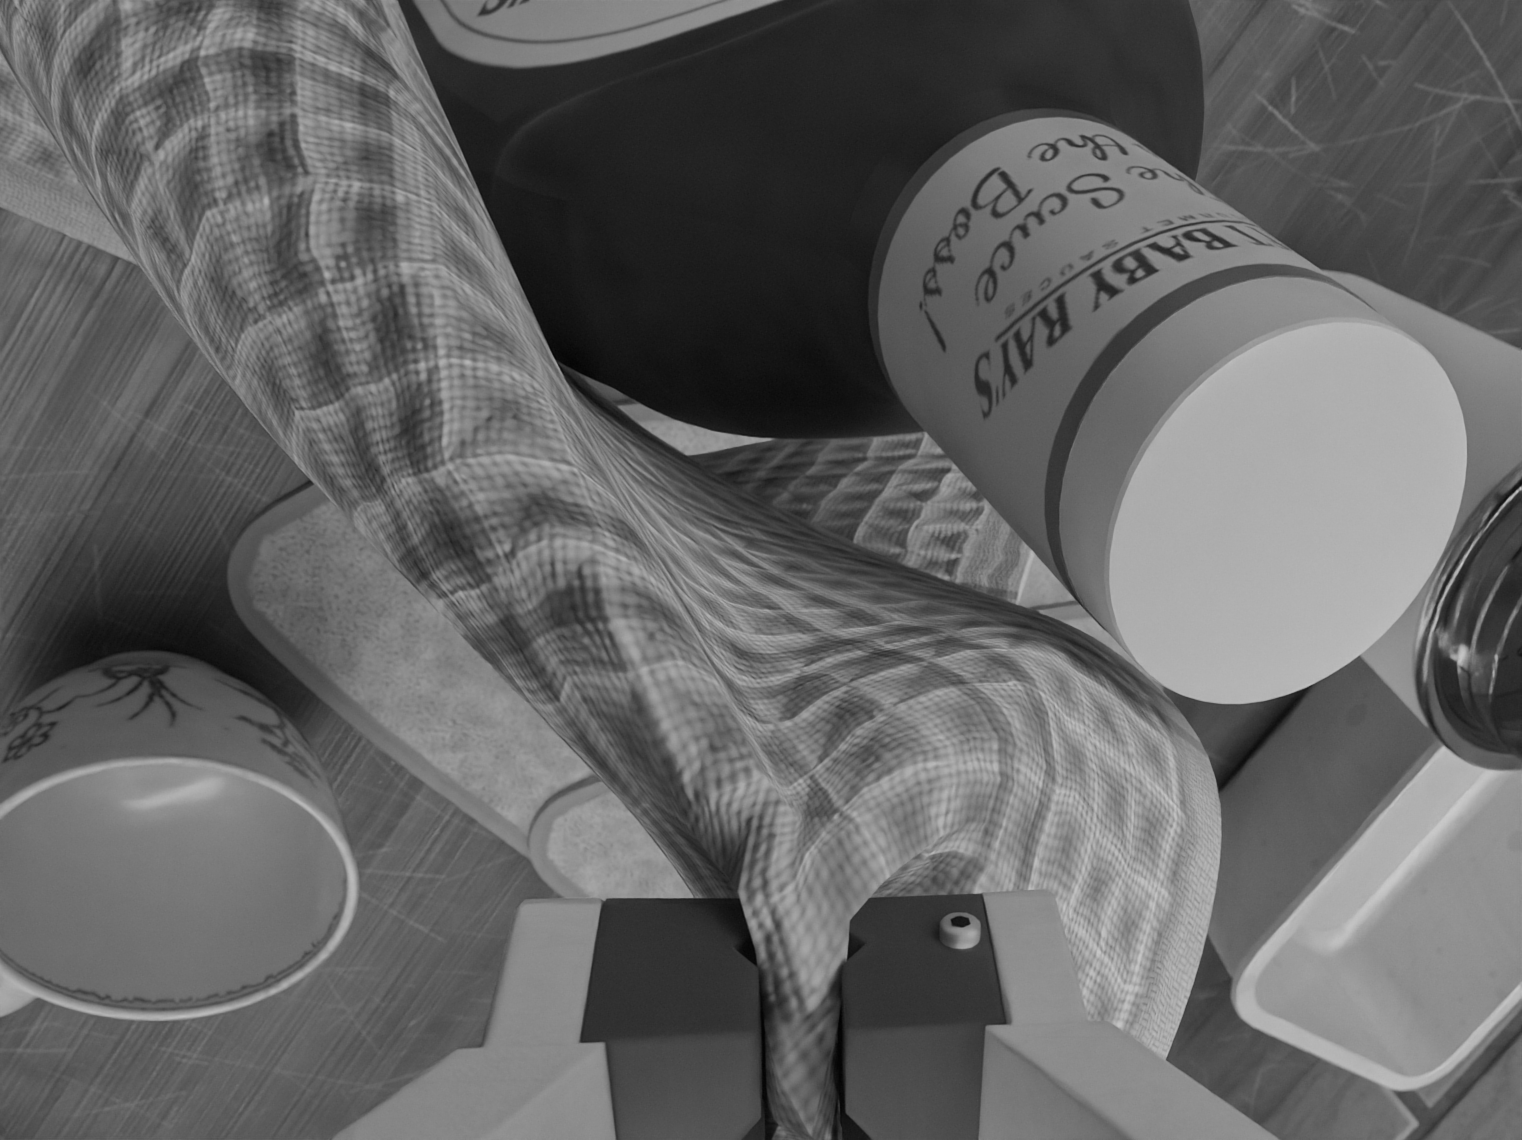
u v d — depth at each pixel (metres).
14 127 0.256
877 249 0.166
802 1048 0.093
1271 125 0.371
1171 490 0.133
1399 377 0.138
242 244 0.123
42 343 0.278
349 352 0.117
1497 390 0.318
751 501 0.213
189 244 0.128
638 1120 0.089
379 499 0.118
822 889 0.095
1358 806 0.454
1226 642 0.148
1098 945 0.139
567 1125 0.083
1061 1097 0.087
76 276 0.275
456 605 0.115
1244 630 0.148
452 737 0.358
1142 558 0.136
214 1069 0.383
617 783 0.109
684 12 0.183
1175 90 0.202
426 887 0.381
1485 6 0.380
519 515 0.109
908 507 0.243
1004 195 0.153
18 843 0.299
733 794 0.098
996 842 0.115
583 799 0.380
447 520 0.112
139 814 0.325
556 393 0.120
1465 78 0.389
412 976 0.394
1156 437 0.129
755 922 0.094
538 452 0.111
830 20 0.174
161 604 0.313
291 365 0.122
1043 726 0.126
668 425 0.340
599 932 0.093
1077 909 0.133
